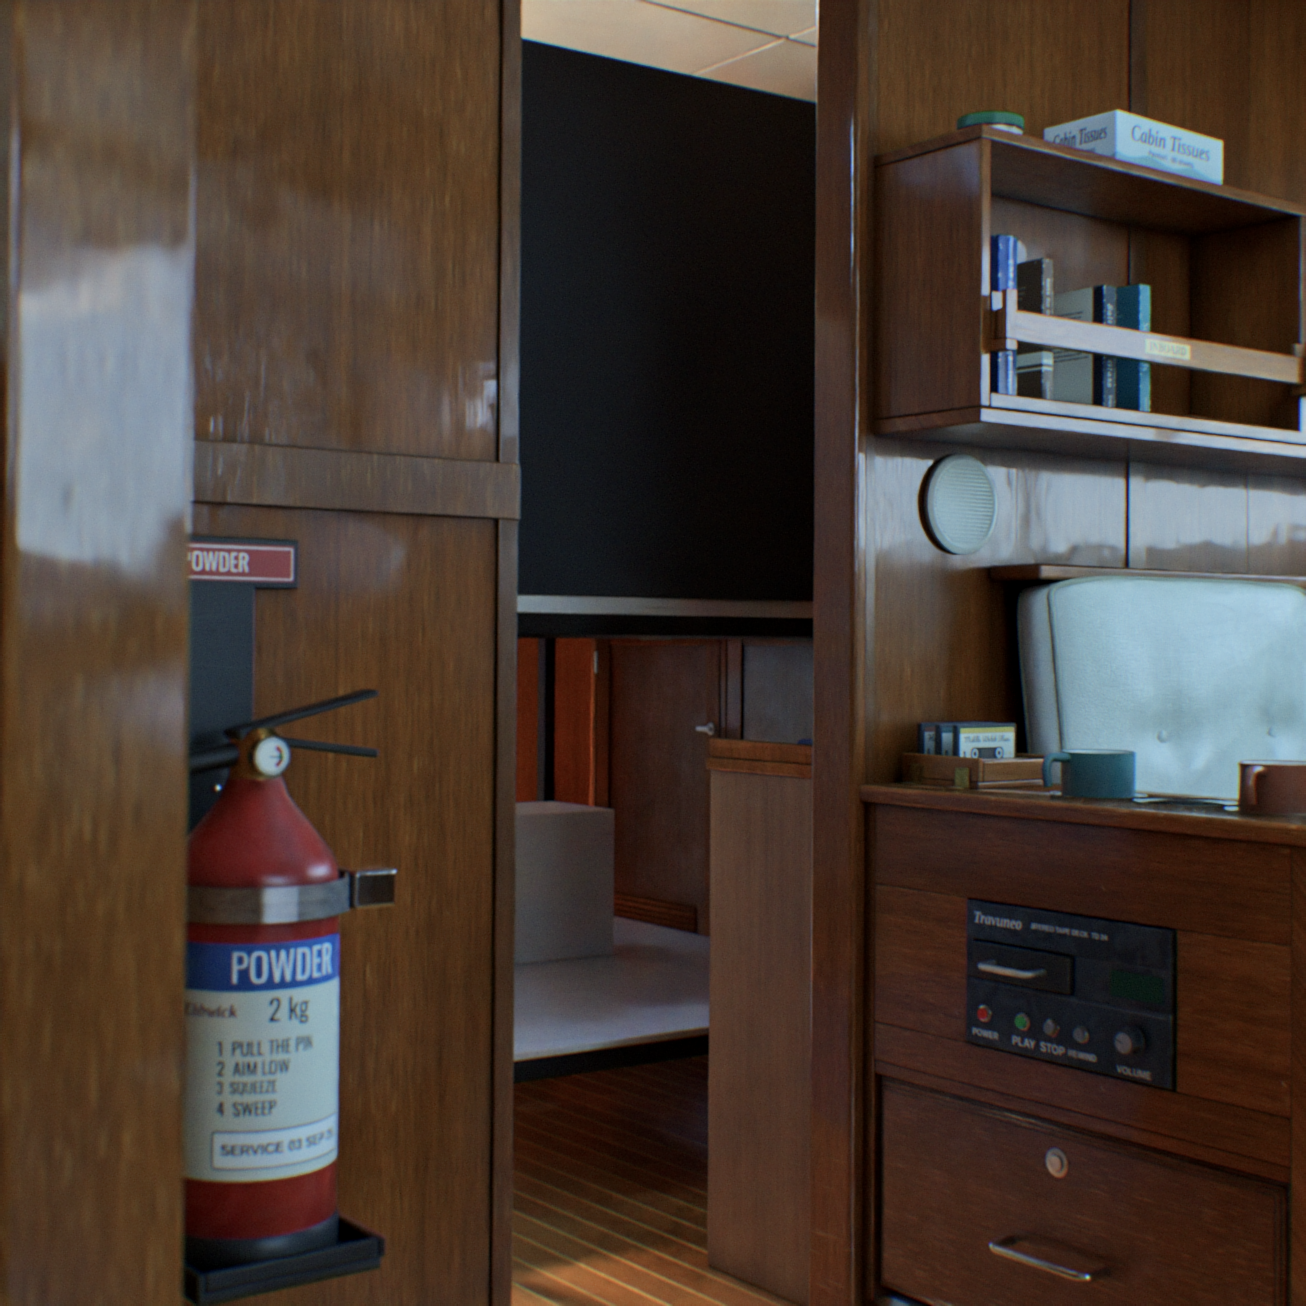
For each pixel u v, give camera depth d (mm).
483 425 1444
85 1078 706
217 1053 1191
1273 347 2486
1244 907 1792
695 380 2904
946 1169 2097
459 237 1432
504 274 1451
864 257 2213
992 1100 2046
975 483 2321
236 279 1321
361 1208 1375
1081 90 2463
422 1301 1405
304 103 1354
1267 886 1772
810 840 2338
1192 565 2597
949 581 2307
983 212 2092
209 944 1194
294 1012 1204
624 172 2831
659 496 2863
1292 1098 1747
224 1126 1190
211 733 1302
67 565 704
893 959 2168
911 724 2265
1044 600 2292
